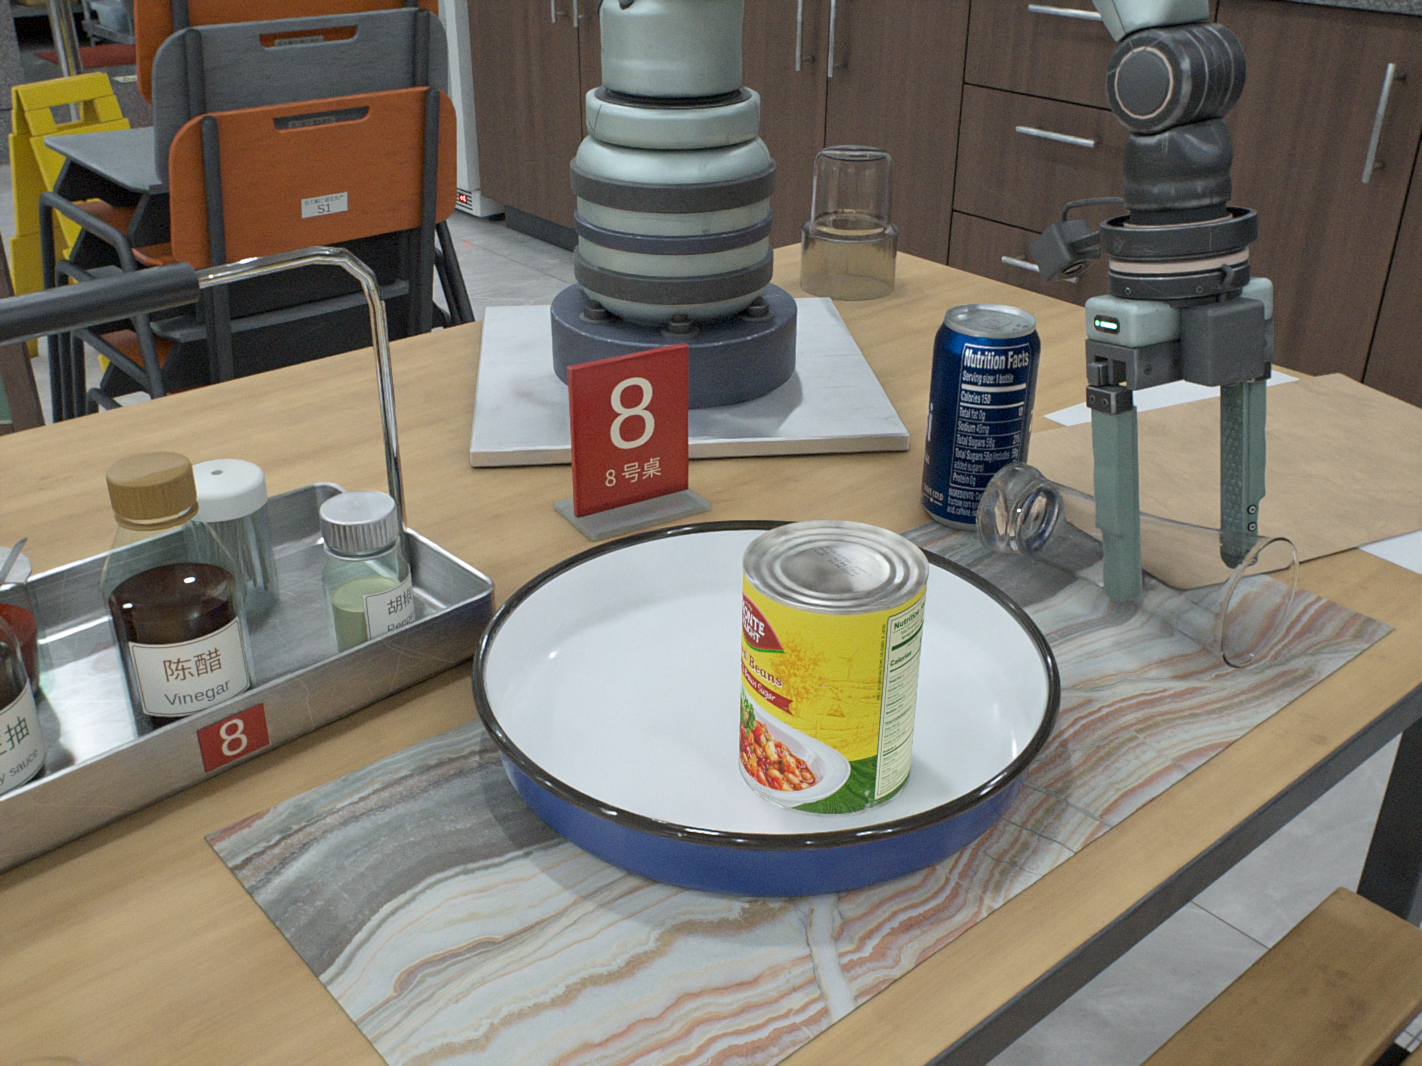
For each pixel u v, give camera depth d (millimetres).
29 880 546
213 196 1576
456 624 669
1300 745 633
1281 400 996
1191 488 867
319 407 972
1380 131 2030
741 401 951
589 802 528
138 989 497
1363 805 1782
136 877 548
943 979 505
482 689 594
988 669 678
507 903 536
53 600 692
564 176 3703
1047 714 582
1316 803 1785
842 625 538
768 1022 485
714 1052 473
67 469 878
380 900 537
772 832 573
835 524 602
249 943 517
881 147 2825
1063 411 978
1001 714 648
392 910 532
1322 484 873
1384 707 660
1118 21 619
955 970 509
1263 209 2245
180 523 569
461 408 973
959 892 544
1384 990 916
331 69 1632
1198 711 654
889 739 573
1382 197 2096
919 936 522
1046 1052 1424
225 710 592
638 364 793
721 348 925
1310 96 2133
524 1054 471
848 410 940
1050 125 2503
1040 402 993
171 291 587
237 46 1544
